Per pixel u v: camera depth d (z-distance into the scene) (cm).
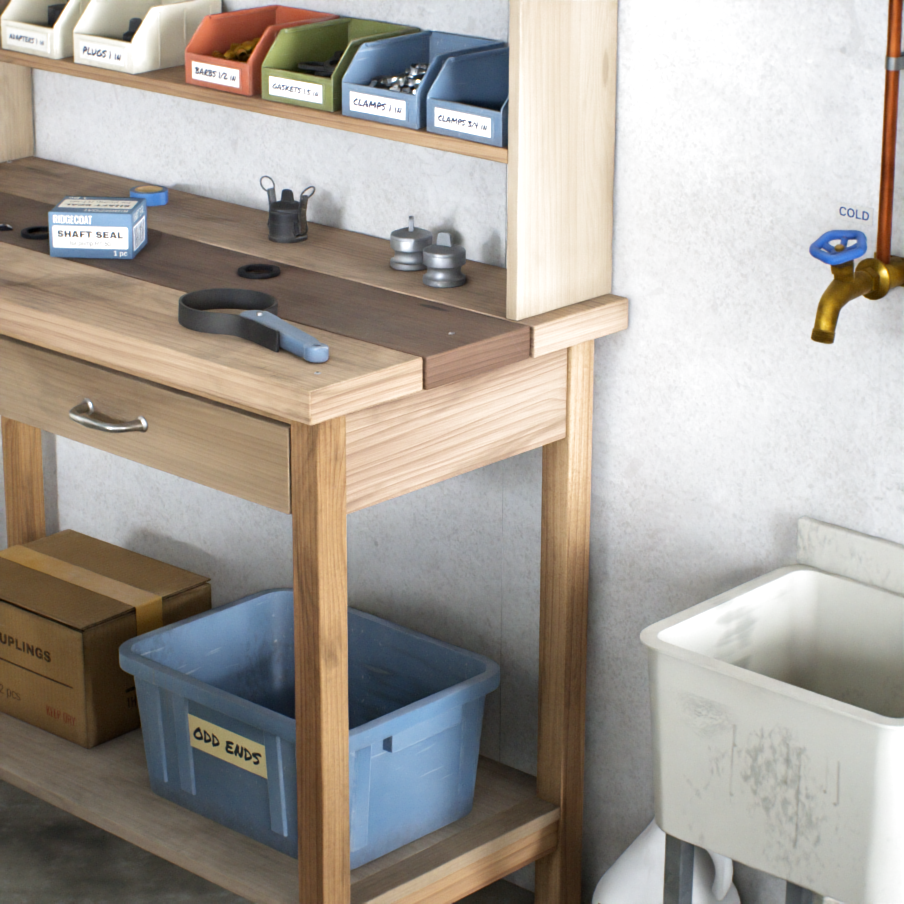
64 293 329.8
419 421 310.7
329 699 309.2
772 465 320.8
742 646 311.7
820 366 312.4
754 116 310.3
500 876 341.9
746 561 327.0
